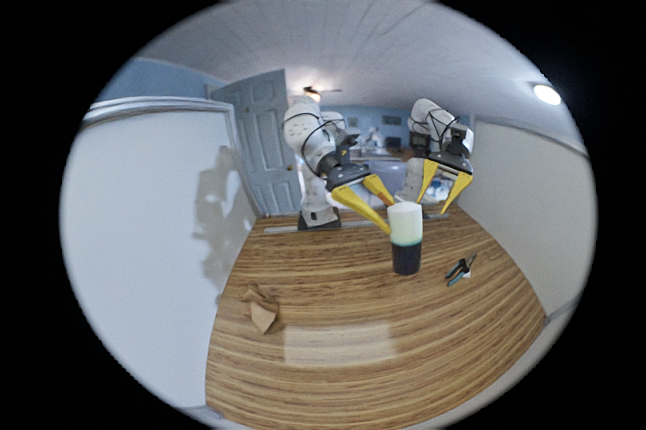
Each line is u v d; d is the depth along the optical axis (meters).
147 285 0.120
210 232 0.374
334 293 0.374
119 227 0.085
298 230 0.598
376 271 0.427
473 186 0.570
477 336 0.153
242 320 0.288
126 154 0.081
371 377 0.151
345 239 0.565
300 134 0.239
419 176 0.517
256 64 0.687
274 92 0.853
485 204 0.502
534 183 0.192
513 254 0.314
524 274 0.223
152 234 0.168
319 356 0.214
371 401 0.085
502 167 0.349
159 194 0.191
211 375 0.103
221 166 0.436
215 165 0.401
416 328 0.246
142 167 0.132
